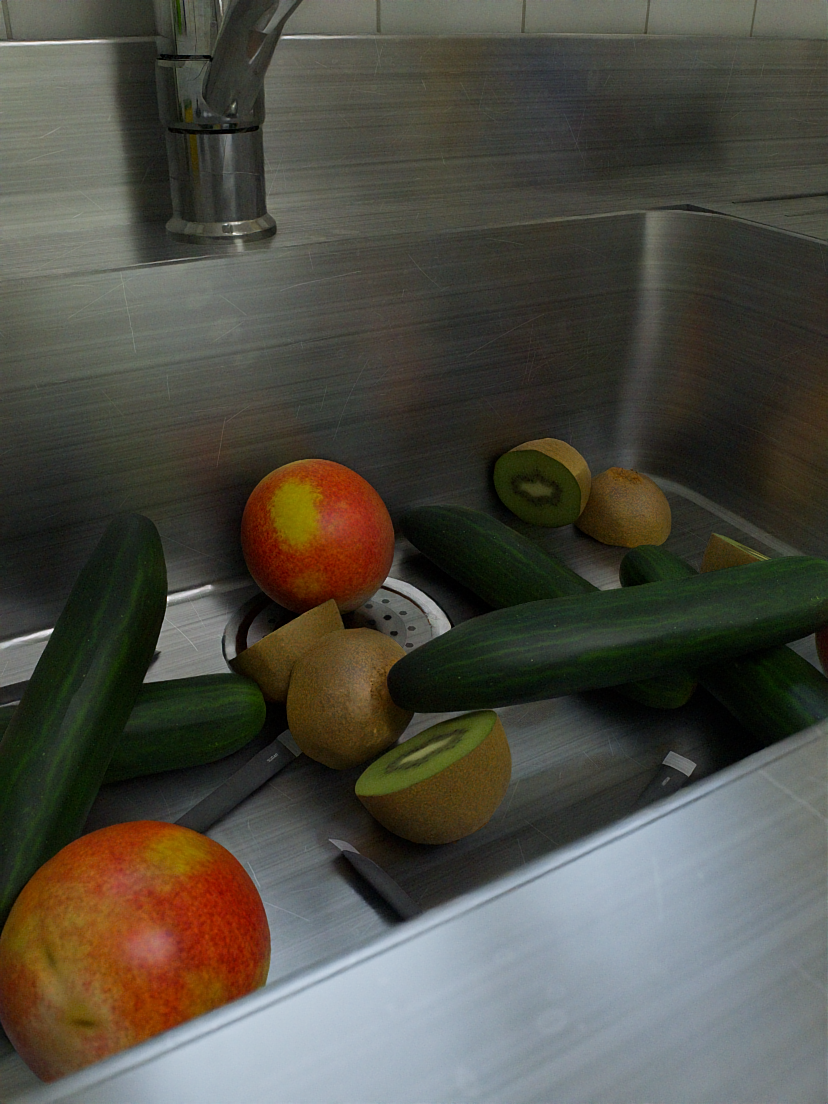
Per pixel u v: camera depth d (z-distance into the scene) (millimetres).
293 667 380
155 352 437
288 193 531
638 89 616
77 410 430
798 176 674
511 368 545
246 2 358
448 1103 104
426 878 340
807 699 371
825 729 159
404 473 535
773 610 374
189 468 469
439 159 568
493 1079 106
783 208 564
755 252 526
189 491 474
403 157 555
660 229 554
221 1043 109
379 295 484
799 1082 106
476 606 491
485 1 549
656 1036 111
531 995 115
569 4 576
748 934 123
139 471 456
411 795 323
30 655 449
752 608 373
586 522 555
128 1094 104
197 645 458
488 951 121
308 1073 106
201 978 239
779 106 684
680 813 142
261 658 387
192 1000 237
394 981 117
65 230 480
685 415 593
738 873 132
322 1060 108
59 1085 105
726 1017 113
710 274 555
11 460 423
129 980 231
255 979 256
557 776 385
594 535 552
